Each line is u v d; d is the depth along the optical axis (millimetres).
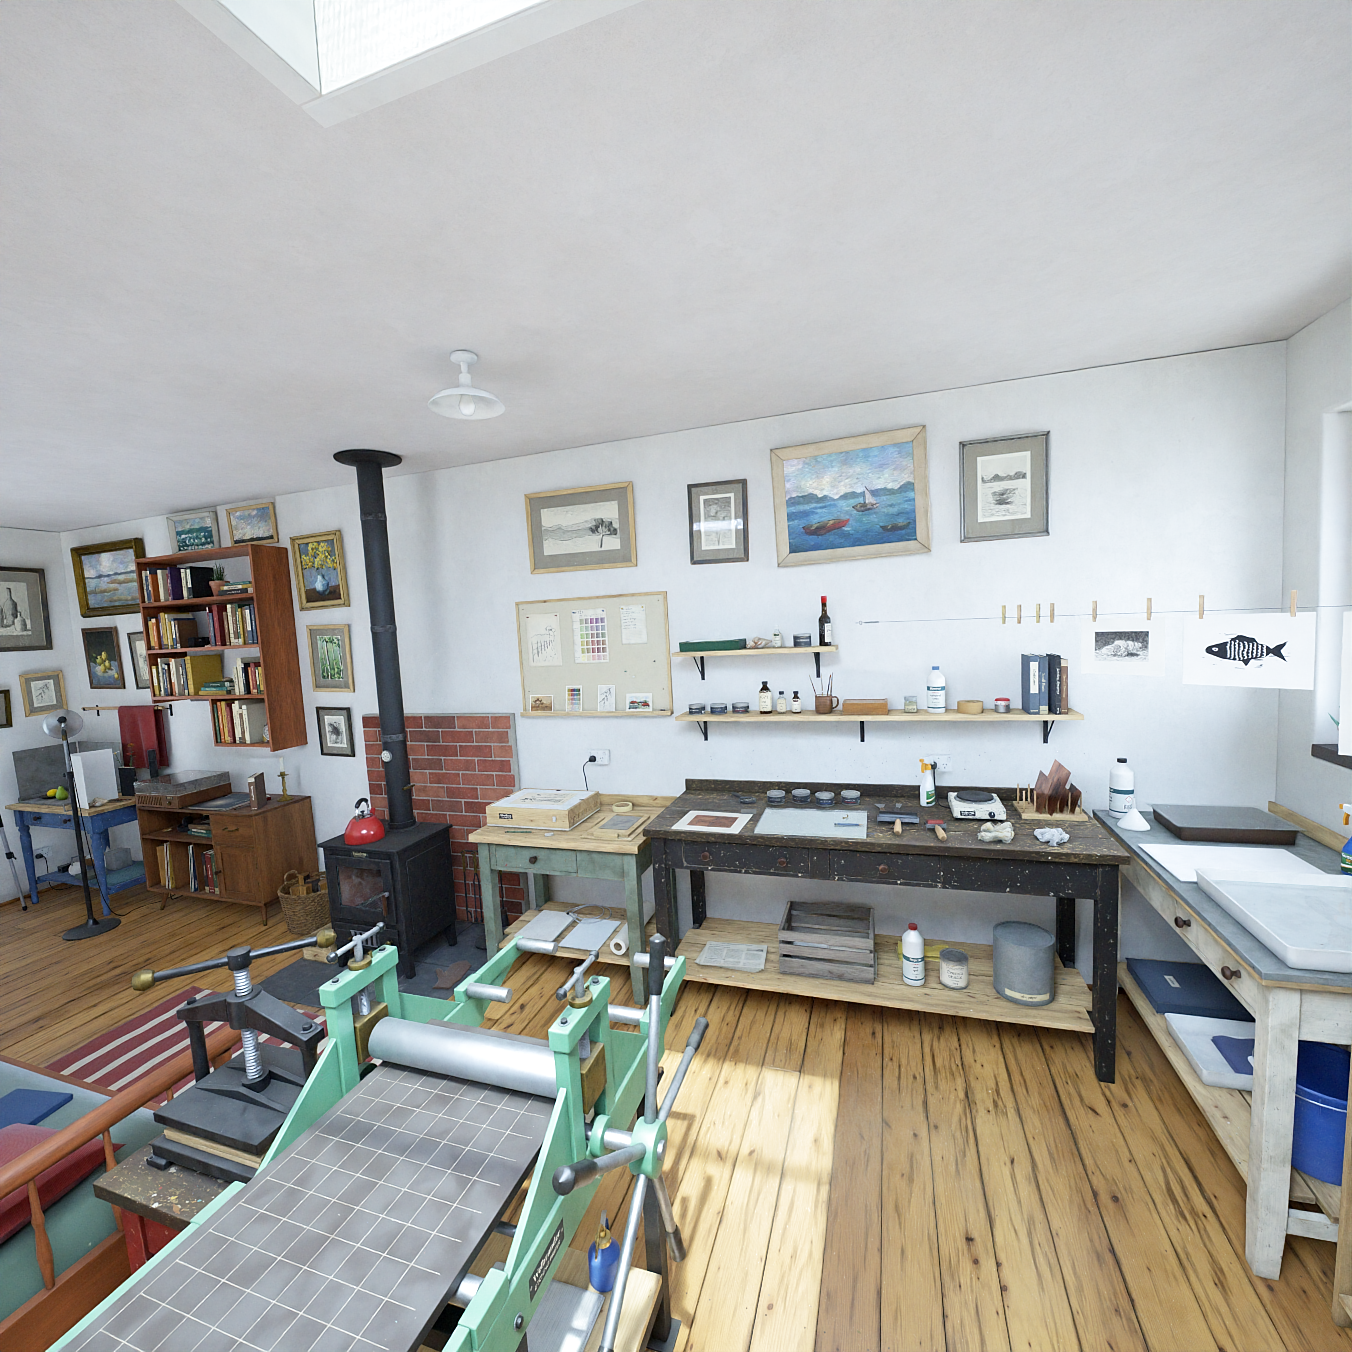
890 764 3022
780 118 1211
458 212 1436
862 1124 2156
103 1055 2715
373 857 3207
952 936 3009
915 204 1494
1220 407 2479
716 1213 1857
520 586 3570
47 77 1021
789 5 981
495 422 2910
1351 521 2214
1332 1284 1544
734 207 1474
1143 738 2678
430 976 3244
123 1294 867
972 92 1168
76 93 1056
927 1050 2504
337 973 3316
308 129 1171
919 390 2787
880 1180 1935
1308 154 1366
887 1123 2154
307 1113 1201
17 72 1007
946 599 2872
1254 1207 1584
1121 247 1715
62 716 3866
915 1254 1701
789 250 1662
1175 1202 1796
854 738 3064
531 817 3121
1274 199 1524
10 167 1208
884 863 2459
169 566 4391
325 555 3972
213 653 4410
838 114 1208
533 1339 1362
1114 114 1234
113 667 4751
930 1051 2497
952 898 2993
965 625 2858
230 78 1050
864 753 3056
